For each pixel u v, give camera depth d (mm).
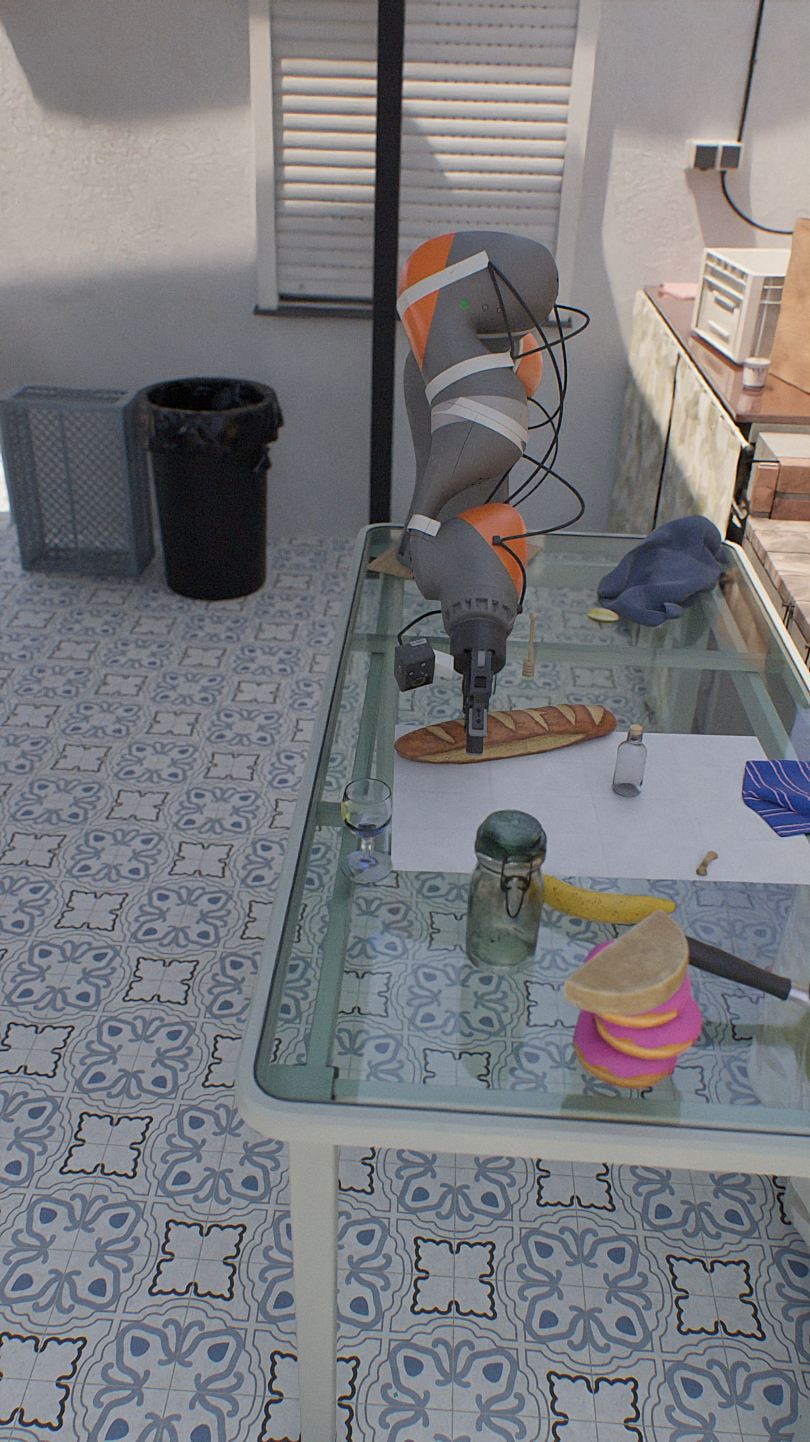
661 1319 1733
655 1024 1065
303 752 3071
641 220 3760
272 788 2920
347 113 3634
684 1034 1079
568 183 3685
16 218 3870
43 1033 2187
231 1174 1929
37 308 4016
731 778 1593
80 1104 2046
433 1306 1739
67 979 2313
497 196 3728
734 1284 1785
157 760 3019
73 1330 1693
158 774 2961
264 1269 1783
